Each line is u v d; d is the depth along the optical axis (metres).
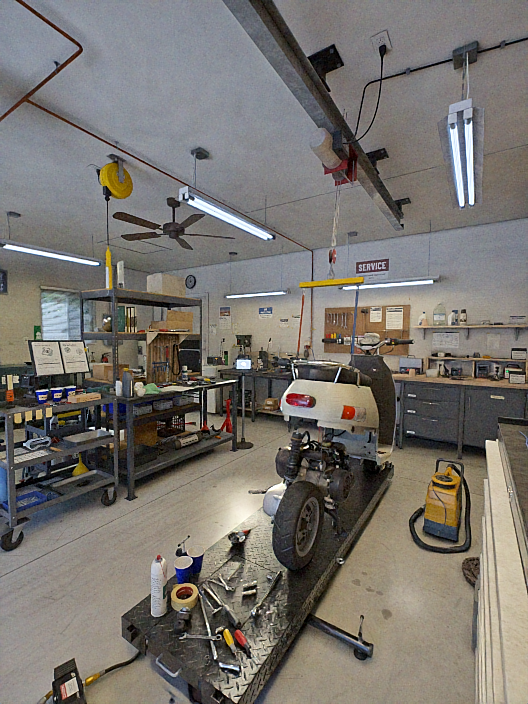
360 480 2.735
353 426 1.772
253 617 1.378
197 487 2.998
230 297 5.583
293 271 5.430
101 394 2.749
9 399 2.368
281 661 1.396
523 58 1.640
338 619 1.606
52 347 2.615
